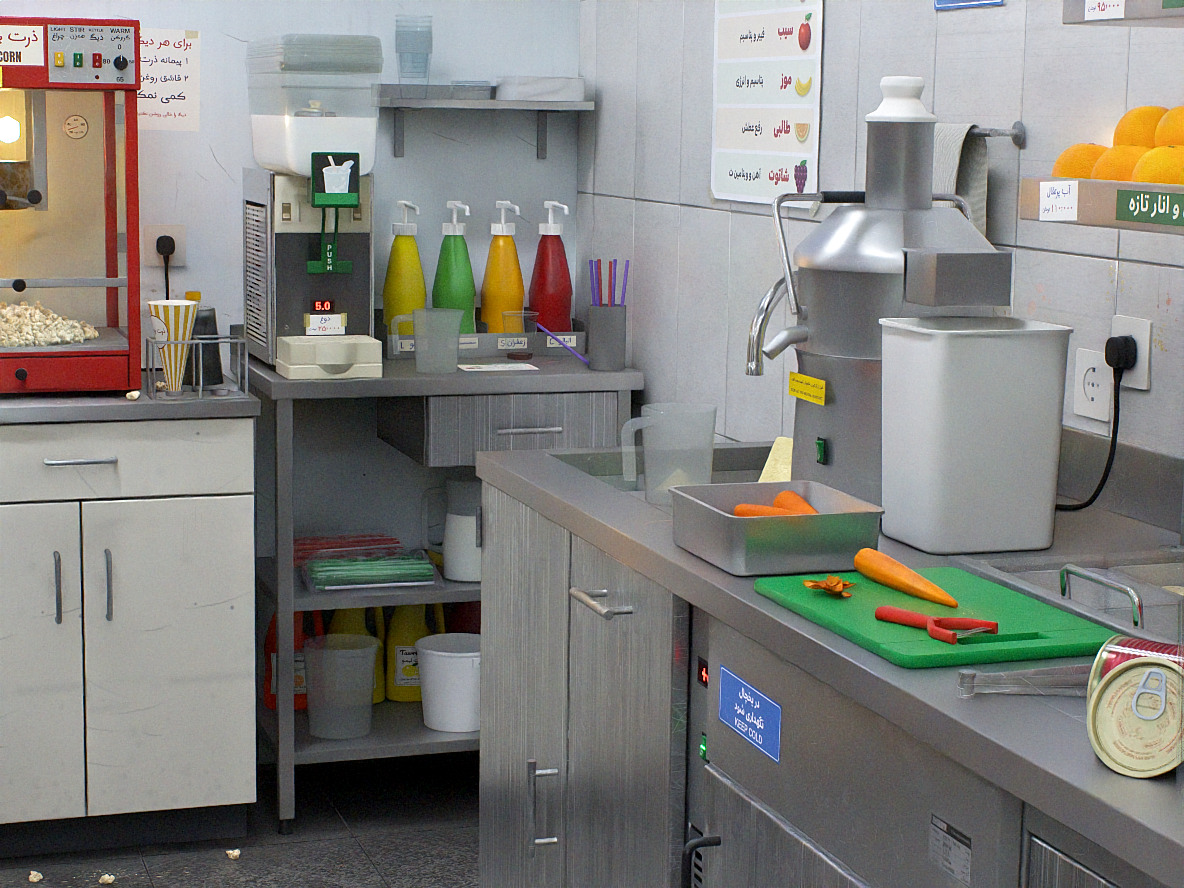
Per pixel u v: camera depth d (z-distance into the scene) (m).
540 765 2.911
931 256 2.475
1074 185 2.240
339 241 4.209
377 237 4.596
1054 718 1.785
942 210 2.604
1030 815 1.731
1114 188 2.170
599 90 4.553
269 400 4.575
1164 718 1.634
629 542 2.521
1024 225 2.925
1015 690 1.846
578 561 2.728
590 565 2.684
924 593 2.157
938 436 2.414
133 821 4.144
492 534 3.095
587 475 2.942
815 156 3.536
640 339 4.366
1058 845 1.692
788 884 2.132
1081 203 2.229
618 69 4.437
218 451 4.031
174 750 4.087
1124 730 1.649
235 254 4.508
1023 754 1.683
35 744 4.004
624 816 2.594
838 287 2.584
